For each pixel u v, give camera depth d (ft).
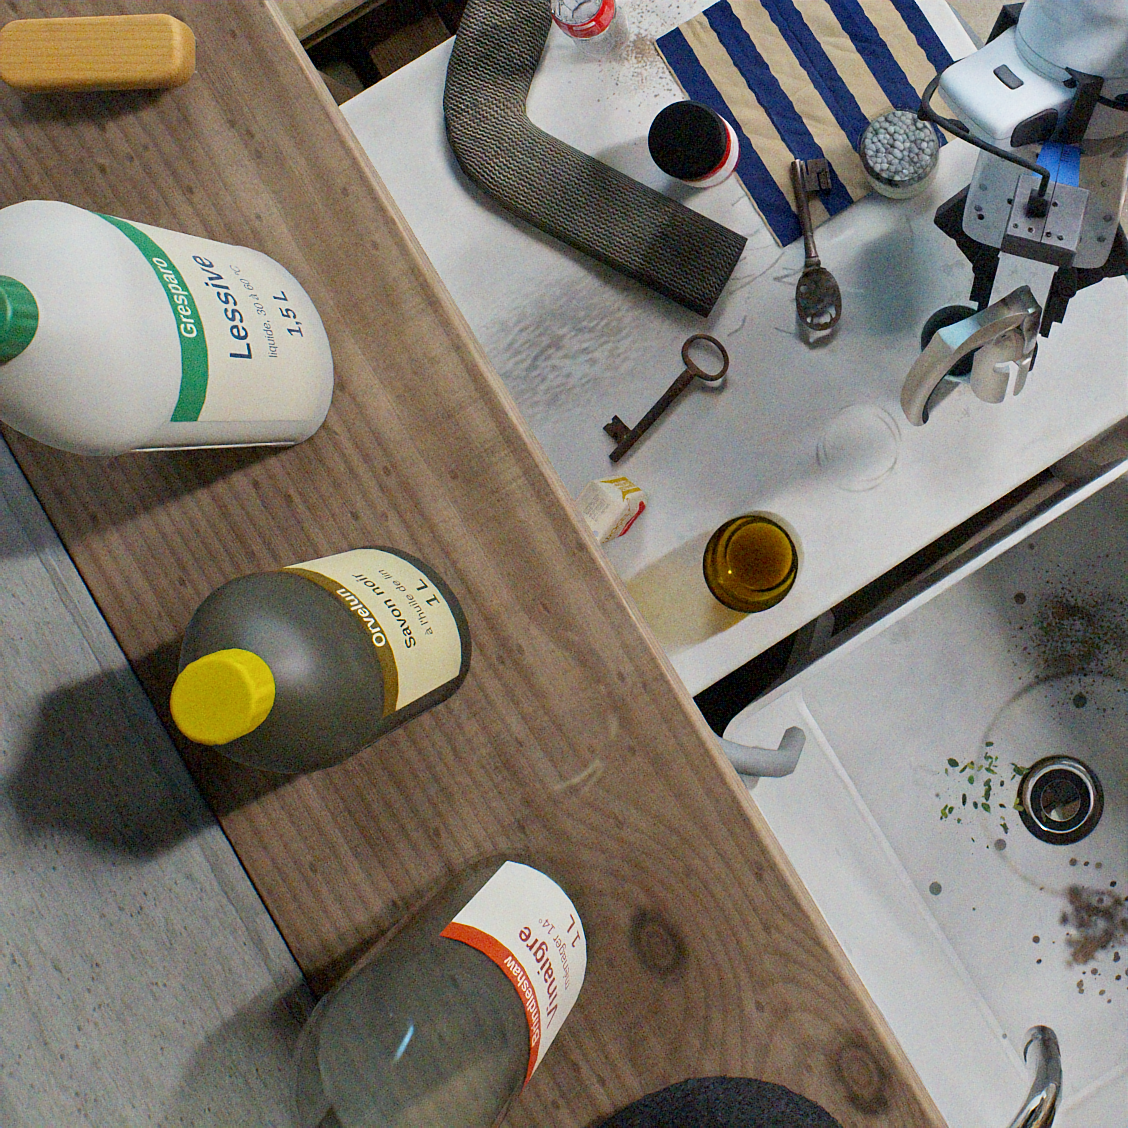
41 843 2.124
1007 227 2.828
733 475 4.324
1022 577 5.256
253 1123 2.193
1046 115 2.968
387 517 2.591
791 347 4.365
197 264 2.253
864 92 4.442
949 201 3.411
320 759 2.025
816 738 5.181
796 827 4.393
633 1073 2.489
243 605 2.013
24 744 2.211
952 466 4.326
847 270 4.389
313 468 2.601
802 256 4.394
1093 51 2.936
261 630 1.982
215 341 2.186
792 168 4.391
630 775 2.542
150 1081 2.051
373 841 2.531
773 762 3.972
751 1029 2.496
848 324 4.372
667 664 2.594
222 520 2.591
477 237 4.403
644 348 4.365
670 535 4.306
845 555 4.298
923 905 5.130
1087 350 4.362
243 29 2.688
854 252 4.395
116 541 2.588
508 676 2.561
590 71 4.457
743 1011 2.499
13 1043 1.873
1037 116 2.956
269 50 2.683
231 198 2.654
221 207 2.652
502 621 2.571
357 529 2.589
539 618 2.571
